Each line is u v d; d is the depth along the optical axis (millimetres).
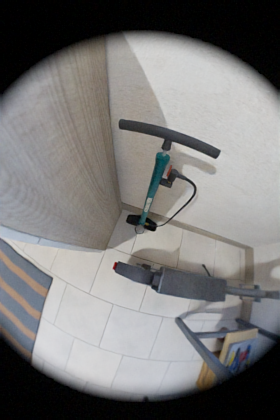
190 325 454
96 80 105
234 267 640
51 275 498
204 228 637
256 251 593
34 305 378
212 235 675
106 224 497
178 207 523
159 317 475
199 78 95
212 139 192
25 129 64
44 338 303
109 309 471
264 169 179
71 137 136
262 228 389
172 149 260
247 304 466
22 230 103
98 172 273
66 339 338
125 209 748
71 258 567
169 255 649
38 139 85
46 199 136
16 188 82
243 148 171
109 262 592
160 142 252
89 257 588
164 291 430
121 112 198
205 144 156
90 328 401
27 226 110
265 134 117
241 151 180
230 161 218
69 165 161
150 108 176
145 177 404
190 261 642
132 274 384
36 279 454
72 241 248
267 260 473
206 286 455
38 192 117
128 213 746
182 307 508
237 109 112
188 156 262
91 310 453
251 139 144
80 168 195
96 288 516
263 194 241
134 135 253
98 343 364
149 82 125
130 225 709
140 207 663
